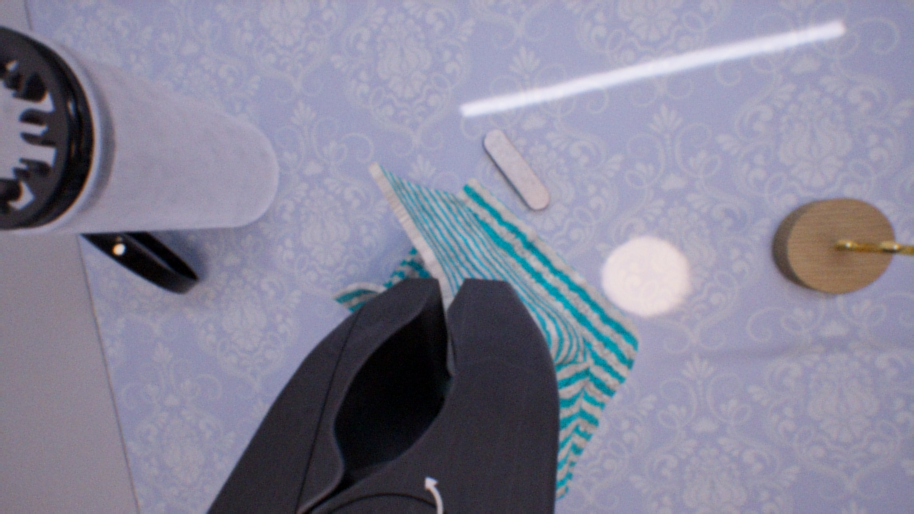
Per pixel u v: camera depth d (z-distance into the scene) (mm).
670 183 277
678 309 283
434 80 297
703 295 280
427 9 293
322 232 322
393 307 131
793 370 275
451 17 291
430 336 139
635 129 278
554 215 291
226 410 351
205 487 361
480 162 297
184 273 334
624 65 275
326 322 328
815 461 278
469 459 83
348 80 308
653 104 274
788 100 261
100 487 348
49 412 322
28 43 176
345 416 99
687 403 288
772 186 267
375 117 307
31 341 317
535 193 282
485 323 119
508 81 289
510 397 93
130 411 367
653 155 277
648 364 290
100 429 355
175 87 332
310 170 319
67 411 333
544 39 282
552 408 90
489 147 285
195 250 342
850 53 254
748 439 283
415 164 305
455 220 232
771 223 269
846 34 253
